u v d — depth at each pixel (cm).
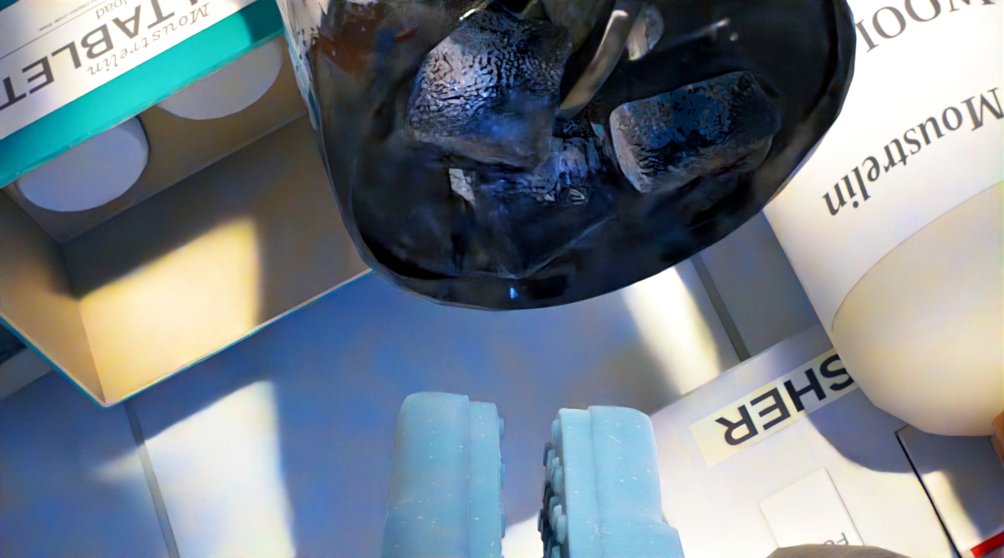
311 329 58.0
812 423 46.8
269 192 55.9
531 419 54.1
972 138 41.6
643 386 53.1
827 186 43.0
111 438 59.2
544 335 54.9
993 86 42.0
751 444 47.1
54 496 59.2
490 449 24.2
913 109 42.4
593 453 24.4
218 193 56.4
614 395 53.4
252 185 56.2
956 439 45.1
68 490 59.1
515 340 55.2
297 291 54.2
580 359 54.2
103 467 58.9
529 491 53.2
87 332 55.9
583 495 23.7
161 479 58.0
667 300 53.9
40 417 60.6
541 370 54.5
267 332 58.5
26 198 53.3
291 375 57.6
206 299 55.1
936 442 45.3
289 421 57.0
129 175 53.7
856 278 42.2
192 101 52.4
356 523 54.9
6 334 60.2
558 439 24.9
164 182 57.1
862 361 42.3
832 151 43.1
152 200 57.1
